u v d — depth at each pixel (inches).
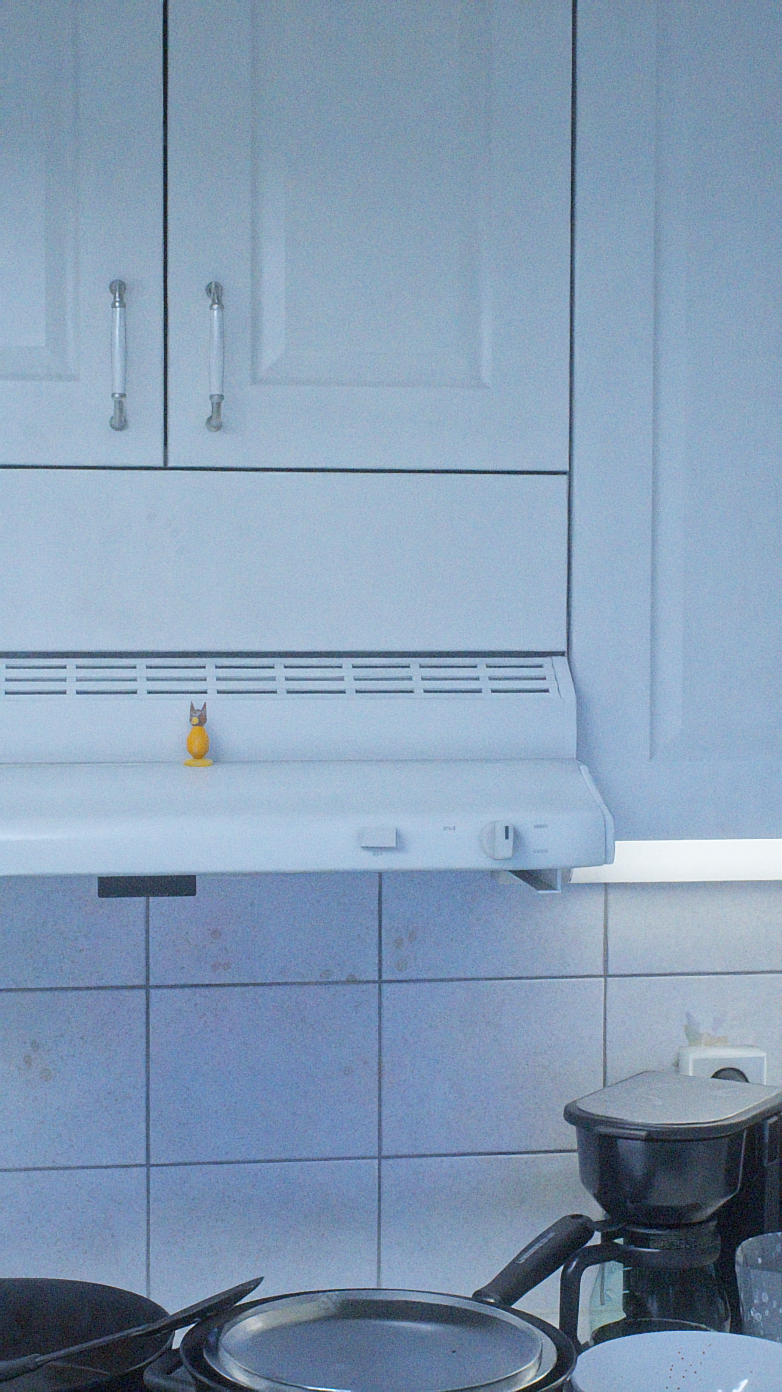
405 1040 78.26
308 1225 78.08
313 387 63.70
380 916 78.01
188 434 63.26
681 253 65.11
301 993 77.65
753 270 65.41
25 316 62.44
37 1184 76.64
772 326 65.57
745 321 65.45
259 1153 77.71
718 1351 67.84
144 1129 77.09
